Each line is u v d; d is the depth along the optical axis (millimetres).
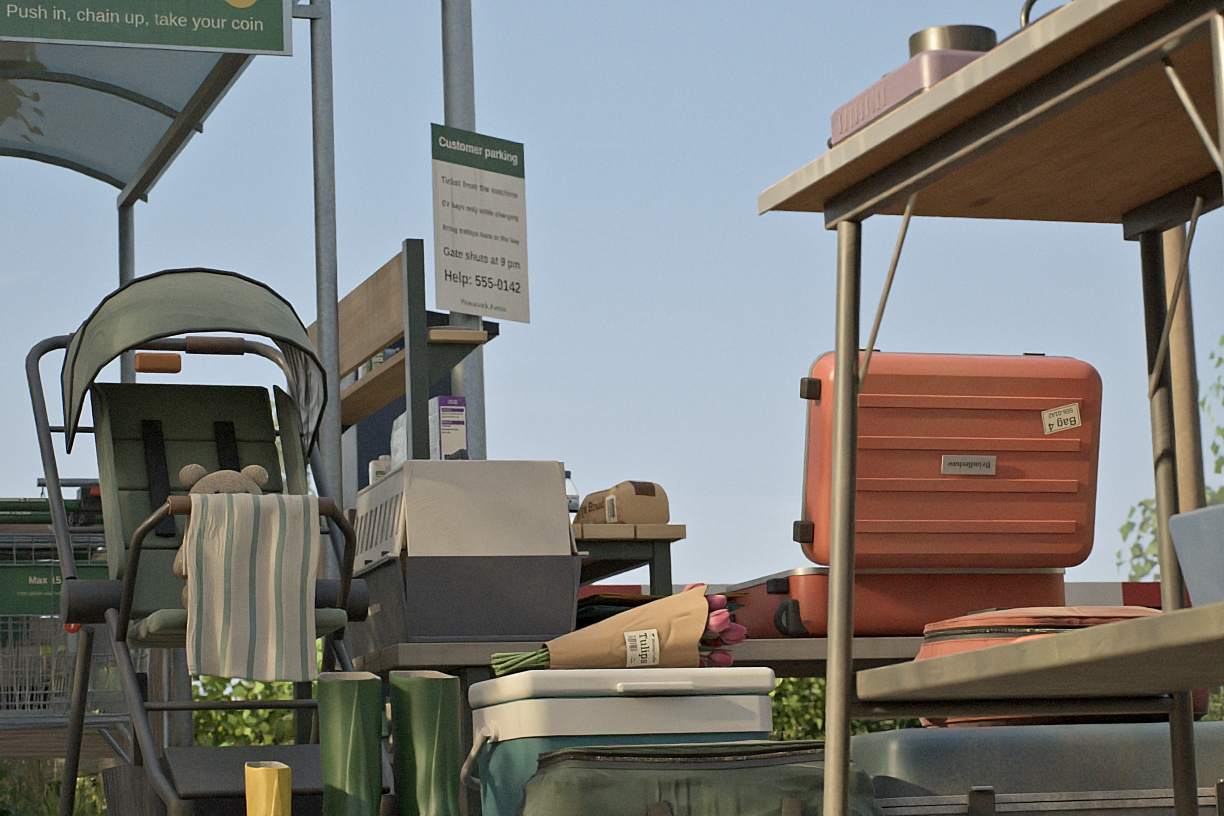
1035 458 5098
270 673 4447
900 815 4393
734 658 4948
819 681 19969
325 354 6392
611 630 4589
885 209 3099
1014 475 5087
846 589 2972
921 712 2995
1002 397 5065
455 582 4826
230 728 18907
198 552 4438
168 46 6377
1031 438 5092
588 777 4117
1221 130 2299
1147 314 3114
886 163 2896
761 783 4177
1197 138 2843
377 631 4993
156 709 4426
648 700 4481
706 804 4137
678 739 4494
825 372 4985
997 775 4438
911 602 5129
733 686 4534
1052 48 2508
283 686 18878
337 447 6368
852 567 2978
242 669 4430
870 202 2939
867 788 4234
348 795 4130
